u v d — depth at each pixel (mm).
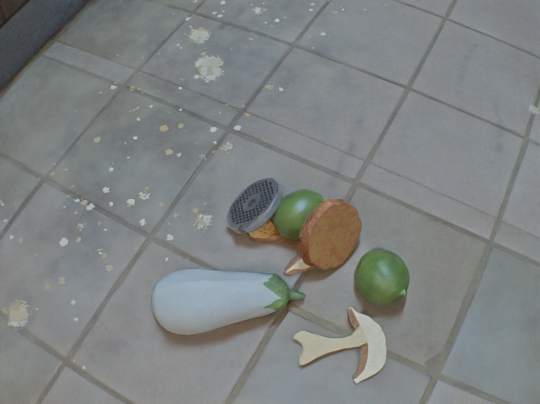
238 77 915
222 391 661
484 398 649
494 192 797
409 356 679
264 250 757
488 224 771
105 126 869
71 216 787
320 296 723
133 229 777
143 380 667
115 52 955
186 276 661
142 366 676
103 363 677
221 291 656
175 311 643
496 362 670
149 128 864
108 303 719
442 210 783
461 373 665
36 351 683
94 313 714
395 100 886
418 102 884
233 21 986
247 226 725
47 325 702
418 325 699
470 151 835
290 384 665
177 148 843
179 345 690
